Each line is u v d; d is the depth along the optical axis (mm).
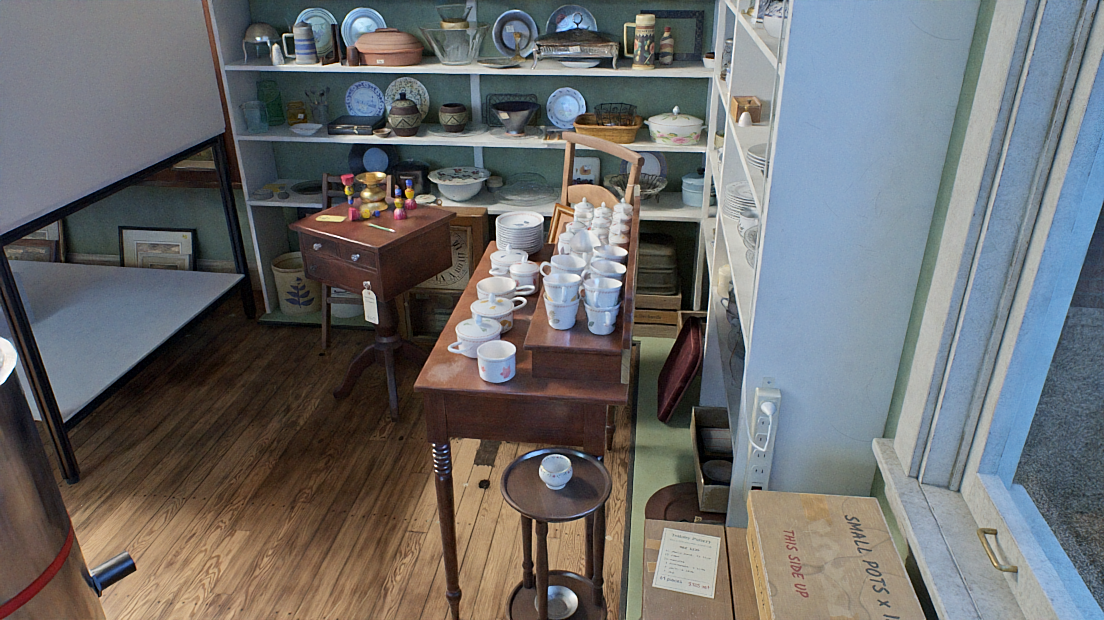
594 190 2841
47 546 1587
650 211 3202
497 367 1686
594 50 2945
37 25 2288
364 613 2089
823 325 1530
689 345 2749
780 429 1649
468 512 2442
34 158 2308
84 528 2391
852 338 1534
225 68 3153
